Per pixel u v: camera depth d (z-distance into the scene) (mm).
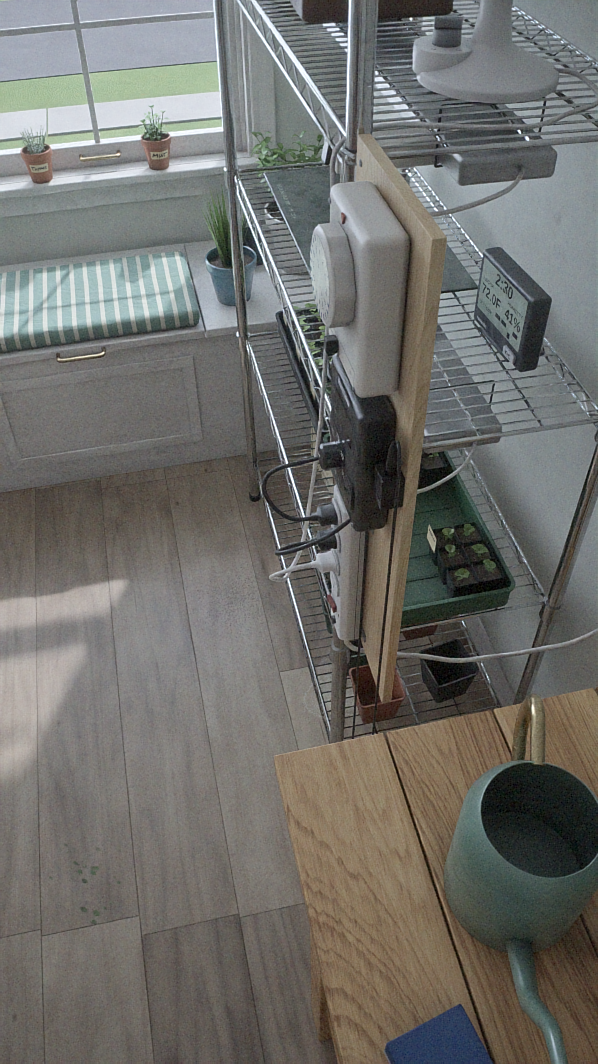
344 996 651
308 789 774
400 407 738
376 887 711
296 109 2193
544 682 1575
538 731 652
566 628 1442
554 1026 516
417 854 730
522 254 1365
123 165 2226
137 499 2278
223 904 1535
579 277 1199
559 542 1414
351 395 770
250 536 2180
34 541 2172
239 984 1439
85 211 2262
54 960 1466
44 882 1563
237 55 2098
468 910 657
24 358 2007
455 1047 601
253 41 2040
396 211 655
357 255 640
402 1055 598
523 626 1633
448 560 1351
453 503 1514
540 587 1380
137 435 2266
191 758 1742
